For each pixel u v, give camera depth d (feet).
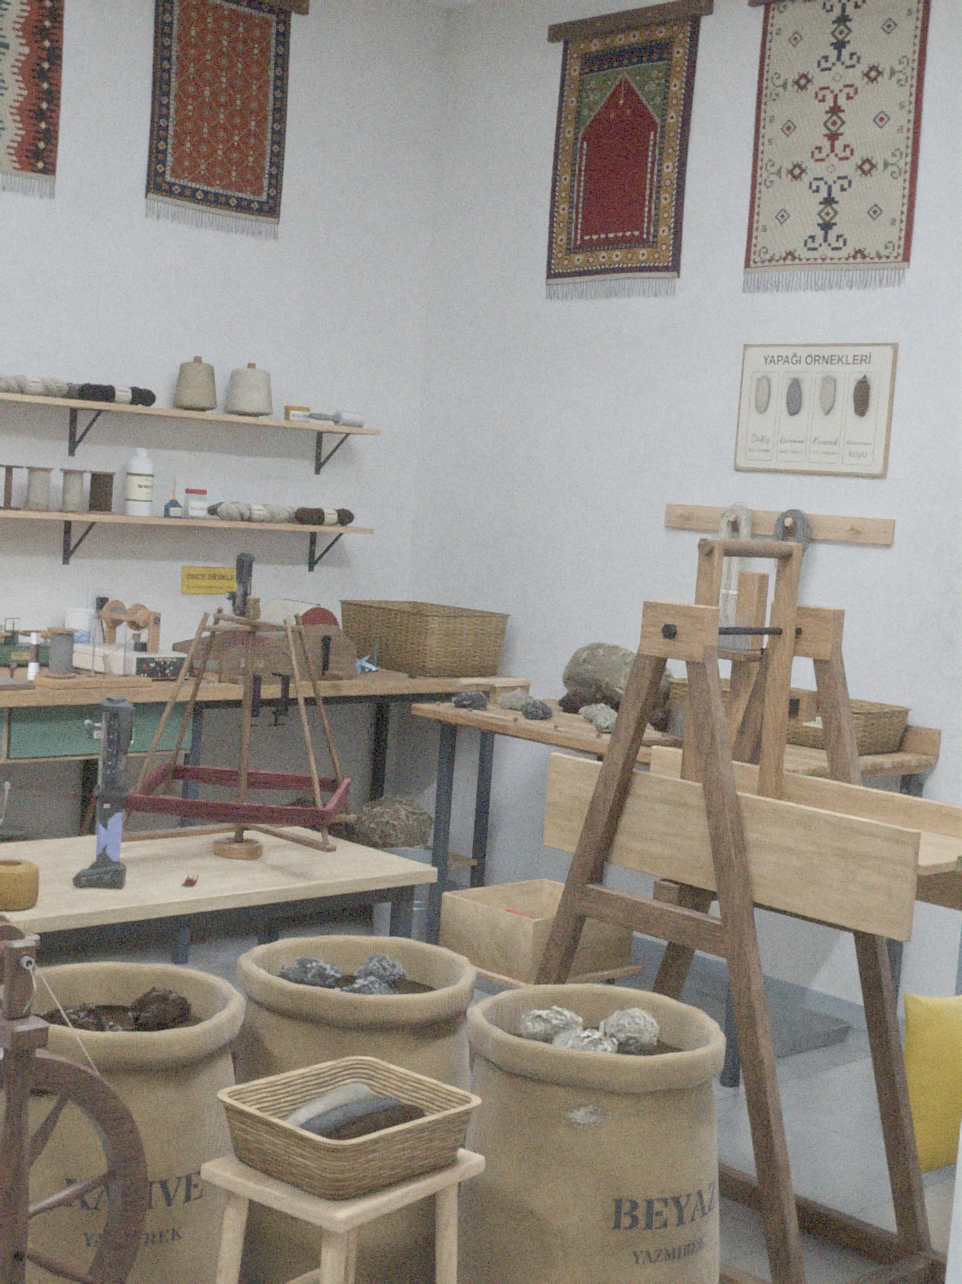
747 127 17.179
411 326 20.363
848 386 16.316
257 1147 8.127
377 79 19.657
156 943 17.513
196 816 11.419
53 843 12.020
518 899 13.014
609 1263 9.039
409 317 20.329
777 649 11.490
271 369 19.116
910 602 15.903
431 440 20.439
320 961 10.348
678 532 17.819
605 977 12.351
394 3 19.702
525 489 19.357
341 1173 7.833
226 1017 9.187
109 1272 7.599
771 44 16.945
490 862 19.775
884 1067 11.179
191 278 18.320
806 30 16.656
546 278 19.065
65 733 15.694
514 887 12.972
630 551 18.277
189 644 17.362
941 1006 12.546
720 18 17.409
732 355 17.322
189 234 18.247
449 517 20.228
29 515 16.579
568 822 11.608
